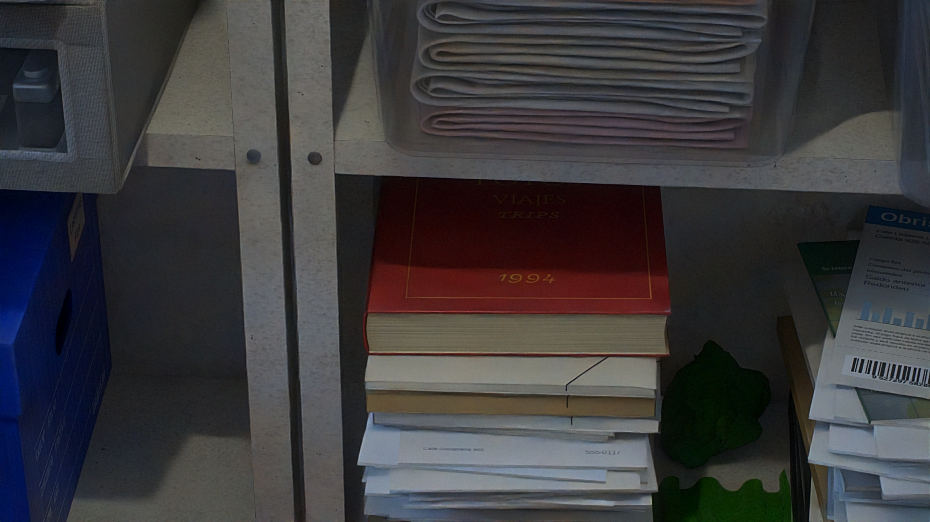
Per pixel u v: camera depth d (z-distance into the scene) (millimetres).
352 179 2200
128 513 2148
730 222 2229
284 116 1880
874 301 1995
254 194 1872
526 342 1924
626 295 1924
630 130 1826
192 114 1877
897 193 1835
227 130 1855
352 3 2054
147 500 2165
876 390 1887
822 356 1950
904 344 1939
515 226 2025
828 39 1998
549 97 1823
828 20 2030
